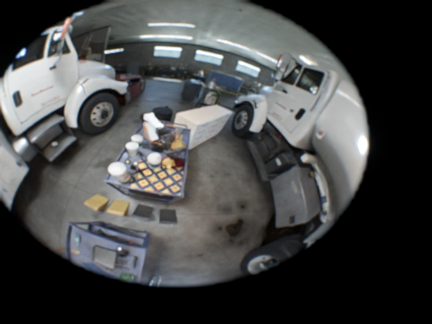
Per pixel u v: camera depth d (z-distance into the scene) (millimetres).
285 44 1321
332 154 409
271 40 1674
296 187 709
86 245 197
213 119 1793
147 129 903
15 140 444
